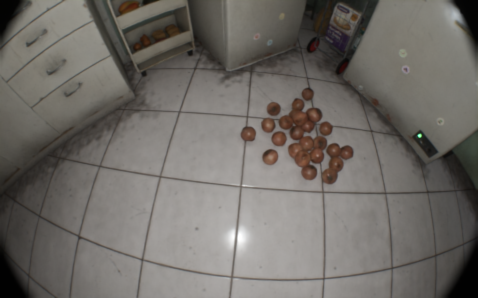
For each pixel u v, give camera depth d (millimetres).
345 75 1078
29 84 512
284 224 730
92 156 872
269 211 758
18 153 644
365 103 1070
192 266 645
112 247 657
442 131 634
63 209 716
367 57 870
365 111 1036
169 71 1188
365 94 1012
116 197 770
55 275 542
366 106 1057
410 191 773
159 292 583
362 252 651
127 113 1013
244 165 860
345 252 658
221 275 631
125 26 816
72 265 587
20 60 416
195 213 752
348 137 938
